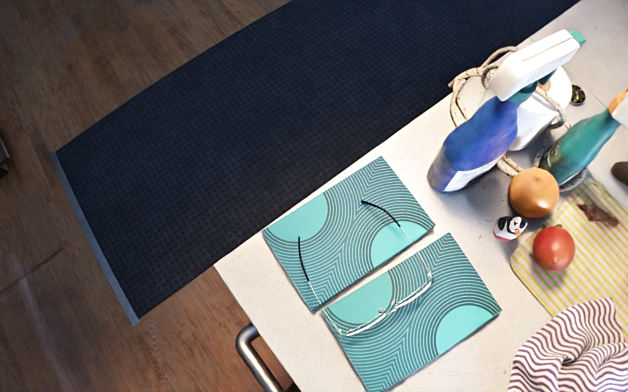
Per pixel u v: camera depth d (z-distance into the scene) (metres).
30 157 1.603
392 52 1.721
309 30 1.778
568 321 0.482
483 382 0.470
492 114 0.406
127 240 1.455
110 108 1.673
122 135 1.617
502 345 0.485
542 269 0.514
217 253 1.430
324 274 0.511
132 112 1.655
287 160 1.551
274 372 1.285
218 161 1.558
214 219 1.475
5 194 1.543
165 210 1.493
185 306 1.368
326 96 1.648
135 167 1.561
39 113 1.684
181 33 1.807
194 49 1.768
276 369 1.288
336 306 0.497
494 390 0.466
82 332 1.338
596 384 0.441
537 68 0.318
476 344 0.488
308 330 0.502
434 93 1.641
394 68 1.690
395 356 0.473
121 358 1.305
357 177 0.557
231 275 0.529
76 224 1.486
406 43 1.738
